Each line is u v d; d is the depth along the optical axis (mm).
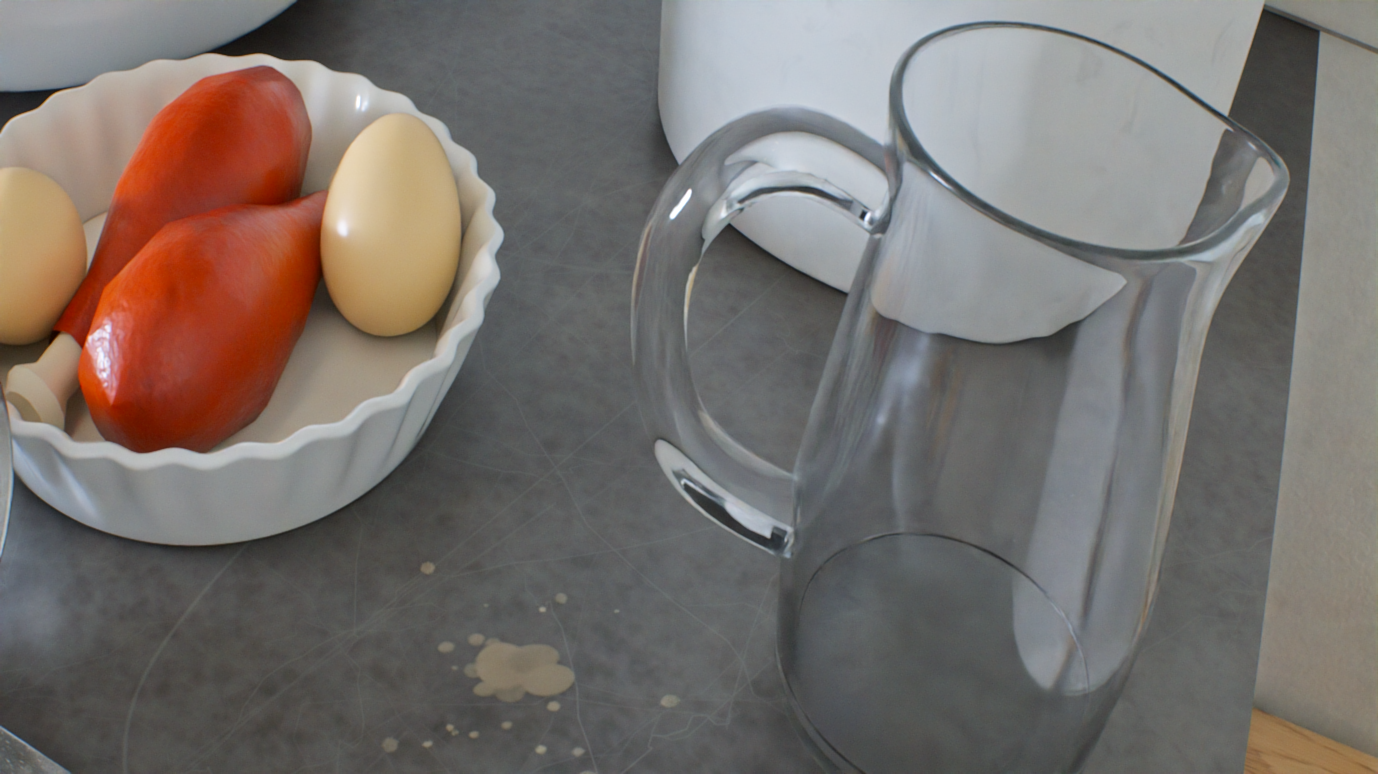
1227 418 491
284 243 426
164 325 383
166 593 389
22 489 406
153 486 373
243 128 444
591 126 560
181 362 385
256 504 390
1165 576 438
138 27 504
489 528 419
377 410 390
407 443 422
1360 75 705
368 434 396
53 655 370
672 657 397
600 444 447
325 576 400
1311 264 758
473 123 553
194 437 397
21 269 399
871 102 470
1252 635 425
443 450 438
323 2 600
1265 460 479
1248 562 446
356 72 568
